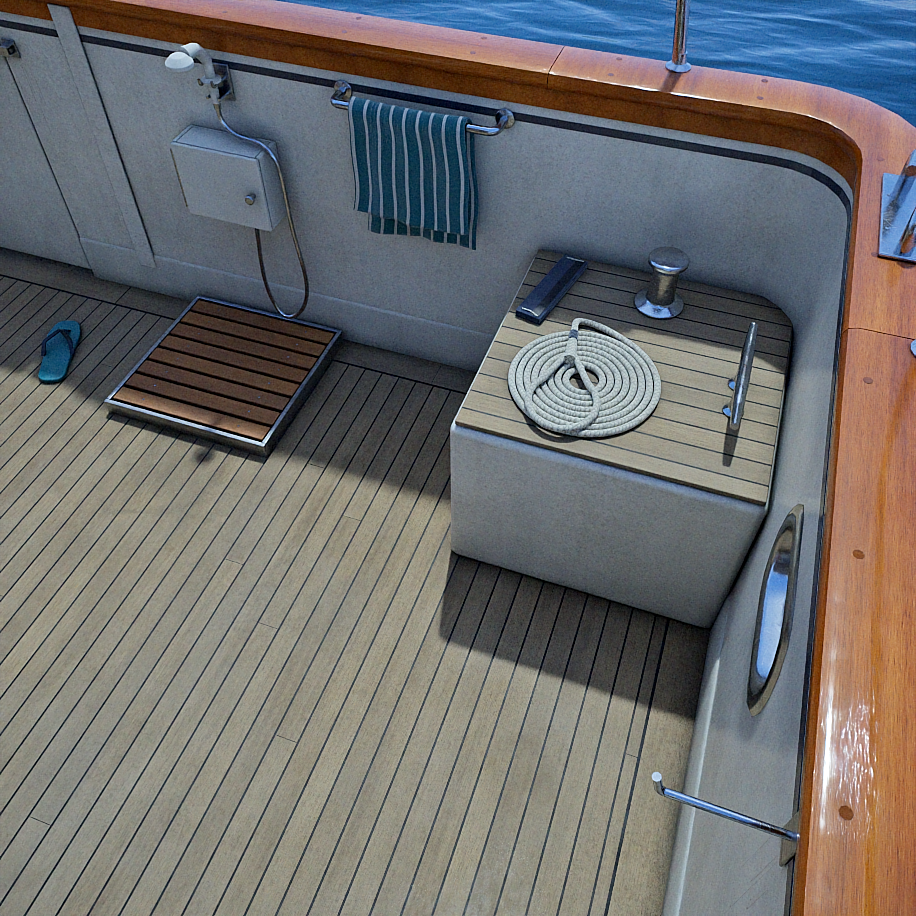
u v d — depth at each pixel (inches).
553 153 71.07
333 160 79.33
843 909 27.14
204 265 96.12
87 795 63.24
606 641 71.61
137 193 91.40
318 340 94.08
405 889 59.03
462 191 72.80
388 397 90.70
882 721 31.22
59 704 67.91
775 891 33.25
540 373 66.46
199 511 80.59
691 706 67.78
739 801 44.01
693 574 66.74
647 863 60.12
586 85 65.10
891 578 35.27
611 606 73.85
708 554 64.27
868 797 29.43
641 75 65.05
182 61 70.32
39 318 99.09
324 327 95.51
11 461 84.67
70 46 79.80
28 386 91.67
